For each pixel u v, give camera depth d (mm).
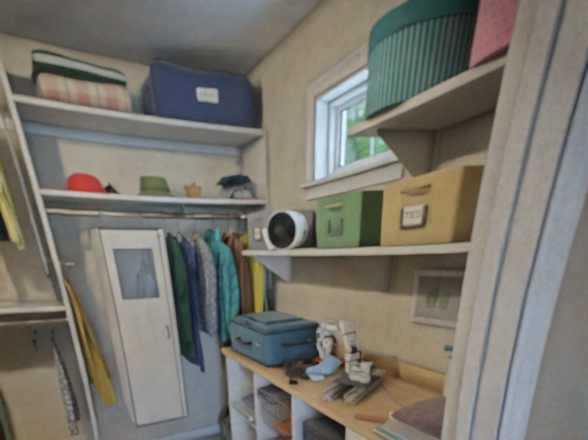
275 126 2485
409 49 1223
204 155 2791
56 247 2576
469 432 916
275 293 2858
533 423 914
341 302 2195
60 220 2548
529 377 832
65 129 2444
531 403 860
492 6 1005
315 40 2058
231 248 2664
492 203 793
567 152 694
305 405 1911
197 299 2848
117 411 3025
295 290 2604
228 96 2402
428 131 1530
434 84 1228
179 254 2367
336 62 1952
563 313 837
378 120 1363
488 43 1016
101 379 2563
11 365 2657
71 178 2304
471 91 1170
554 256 754
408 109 1260
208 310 2633
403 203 1345
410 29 1211
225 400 3397
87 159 2526
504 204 767
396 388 1759
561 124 690
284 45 2282
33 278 2572
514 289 781
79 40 2281
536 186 728
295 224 1994
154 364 2467
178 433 3292
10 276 2524
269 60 2430
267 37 2243
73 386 2844
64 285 2463
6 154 2375
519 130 733
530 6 712
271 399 2316
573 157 700
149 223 2755
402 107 1275
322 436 1760
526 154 735
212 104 2374
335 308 2253
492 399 858
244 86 2431
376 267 1790
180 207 2811
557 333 850
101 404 2960
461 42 1204
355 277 2057
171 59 2458
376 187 1838
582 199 731
